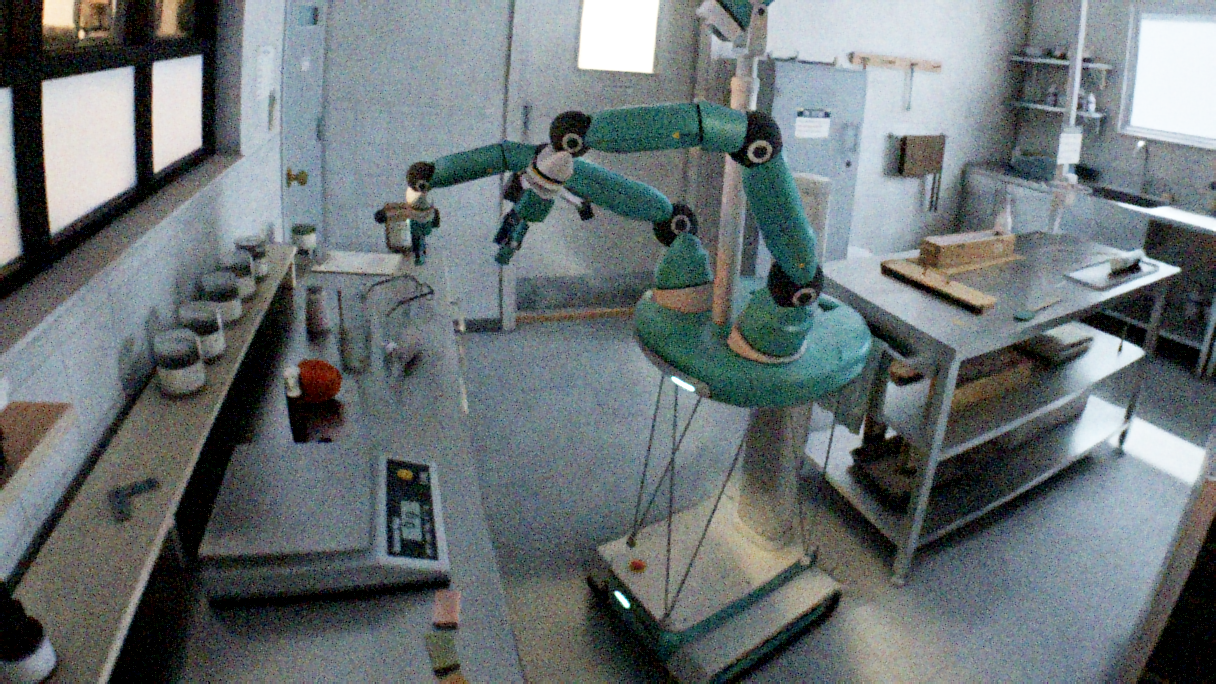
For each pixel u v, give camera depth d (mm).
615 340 3032
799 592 1346
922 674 1203
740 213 1283
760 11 1225
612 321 3250
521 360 2683
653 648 1164
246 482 589
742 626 1221
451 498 756
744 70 1264
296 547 518
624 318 3308
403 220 1682
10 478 249
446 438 894
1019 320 1630
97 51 695
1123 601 1386
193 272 951
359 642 481
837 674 1209
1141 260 2142
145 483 499
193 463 572
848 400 1687
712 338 1224
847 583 1540
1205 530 854
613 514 1765
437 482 754
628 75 3296
